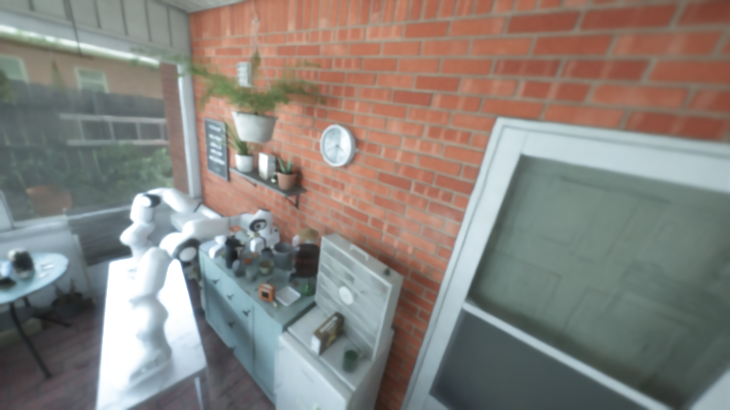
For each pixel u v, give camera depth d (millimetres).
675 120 660
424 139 1087
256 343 1552
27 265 1491
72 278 2036
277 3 1453
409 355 1382
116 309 1417
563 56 767
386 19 1079
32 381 1538
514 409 1090
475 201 1008
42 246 1841
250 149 1834
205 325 2085
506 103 878
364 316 1167
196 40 2113
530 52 814
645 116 690
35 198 2861
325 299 1383
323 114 1410
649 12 651
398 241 1274
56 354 1702
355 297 1187
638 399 825
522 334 1005
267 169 1669
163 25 1993
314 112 1449
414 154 1126
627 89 700
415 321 1310
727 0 579
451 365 1239
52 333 1833
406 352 1393
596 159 770
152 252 1054
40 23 1538
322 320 1362
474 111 944
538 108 827
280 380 1323
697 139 647
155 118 3949
